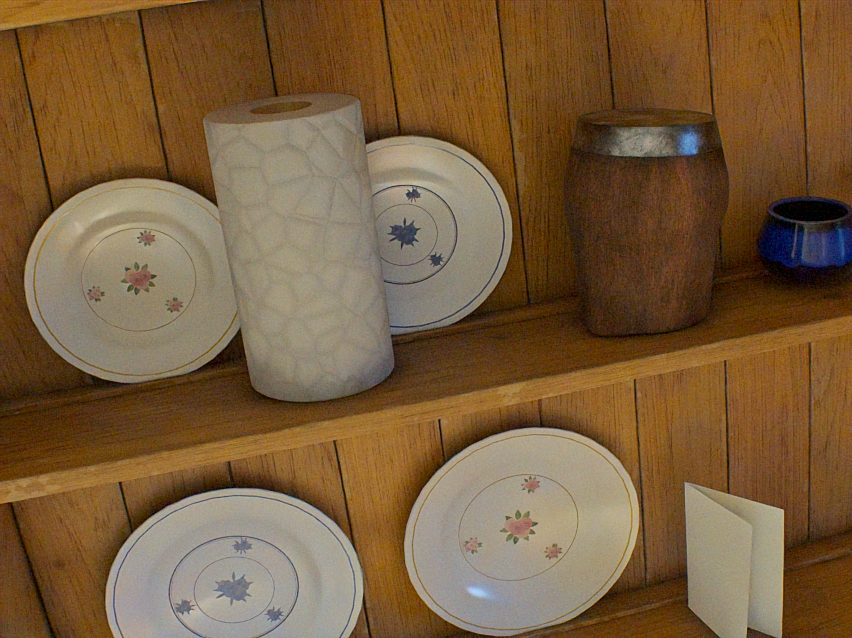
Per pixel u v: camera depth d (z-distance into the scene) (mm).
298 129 759
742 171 1028
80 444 807
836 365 1120
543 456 1048
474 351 907
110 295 907
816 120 1032
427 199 953
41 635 944
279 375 835
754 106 1011
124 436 813
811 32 1004
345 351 828
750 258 1057
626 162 847
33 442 820
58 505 959
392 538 1050
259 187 774
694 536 1050
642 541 1124
